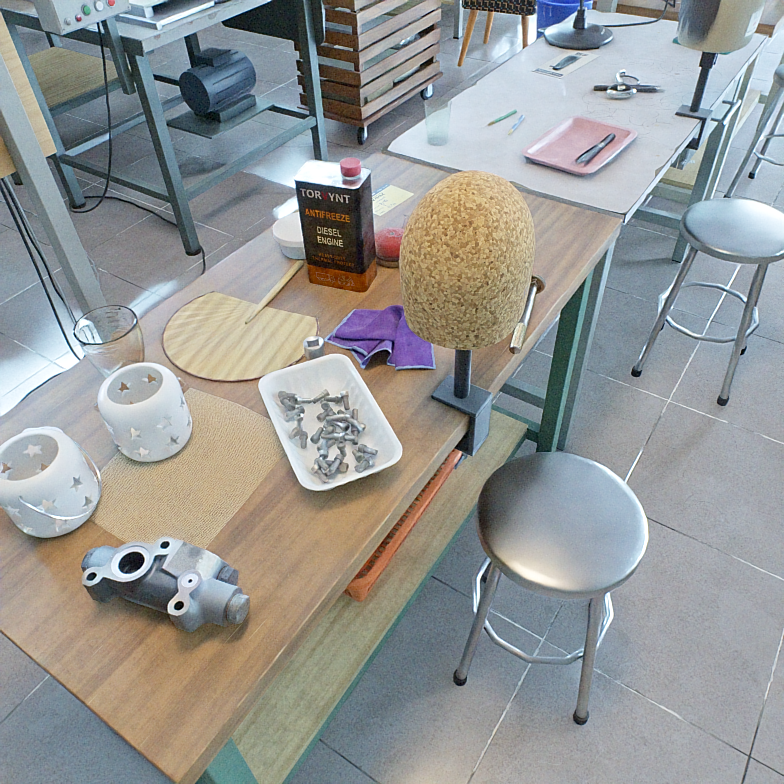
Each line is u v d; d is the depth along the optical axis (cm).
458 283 71.3
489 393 94.3
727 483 173.5
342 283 112.9
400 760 130.3
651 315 222.0
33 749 134.1
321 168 104.4
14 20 228.6
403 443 89.5
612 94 163.7
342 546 78.7
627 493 114.3
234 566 77.3
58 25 185.0
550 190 134.9
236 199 285.3
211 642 71.0
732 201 179.0
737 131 285.3
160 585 69.7
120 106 359.2
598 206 130.0
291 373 95.0
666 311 185.6
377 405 89.3
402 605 134.1
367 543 79.1
